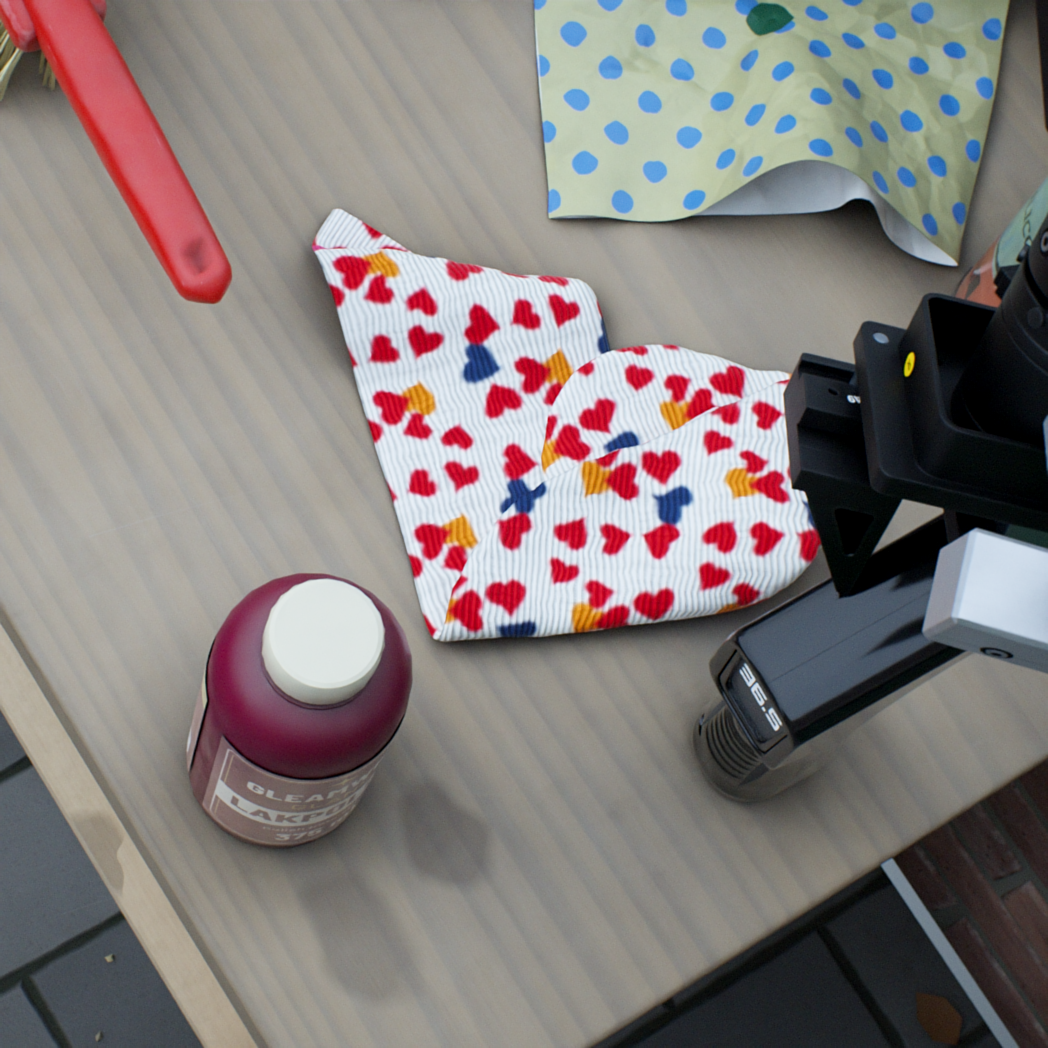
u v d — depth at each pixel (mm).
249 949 945
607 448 1016
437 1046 943
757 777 950
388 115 1056
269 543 994
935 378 774
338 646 803
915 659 829
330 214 1035
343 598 808
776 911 973
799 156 1025
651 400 1025
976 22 1099
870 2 1098
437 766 975
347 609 807
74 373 1006
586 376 1023
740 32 1083
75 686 968
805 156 1024
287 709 820
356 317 1009
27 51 991
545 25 1075
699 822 980
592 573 993
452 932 956
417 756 975
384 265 1013
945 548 695
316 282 1029
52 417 999
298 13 1065
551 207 1050
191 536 991
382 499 1005
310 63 1059
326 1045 938
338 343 1023
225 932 946
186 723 968
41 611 975
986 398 776
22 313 1011
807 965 1786
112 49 973
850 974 1788
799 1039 1769
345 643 803
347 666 801
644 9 1079
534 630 985
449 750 977
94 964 1728
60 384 1004
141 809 957
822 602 836
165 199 951
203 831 957
